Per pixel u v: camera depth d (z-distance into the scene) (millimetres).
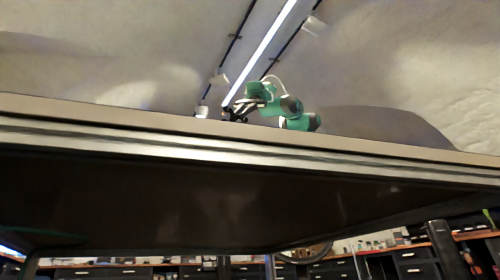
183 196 737
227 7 2669
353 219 1115
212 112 4373
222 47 3153
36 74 2689
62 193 674
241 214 955
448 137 3251
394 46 2931
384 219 1088
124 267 3922
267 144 479
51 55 2632
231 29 2933
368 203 887
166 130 423
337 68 3340
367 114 3829
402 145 571
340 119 4070
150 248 1682
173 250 1714
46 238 1228
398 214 1037
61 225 999
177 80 3517
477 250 2624
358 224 1202
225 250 1808
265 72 3498
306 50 3190
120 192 685
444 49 2761
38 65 2649
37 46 2438
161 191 691
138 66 3072
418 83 3095
